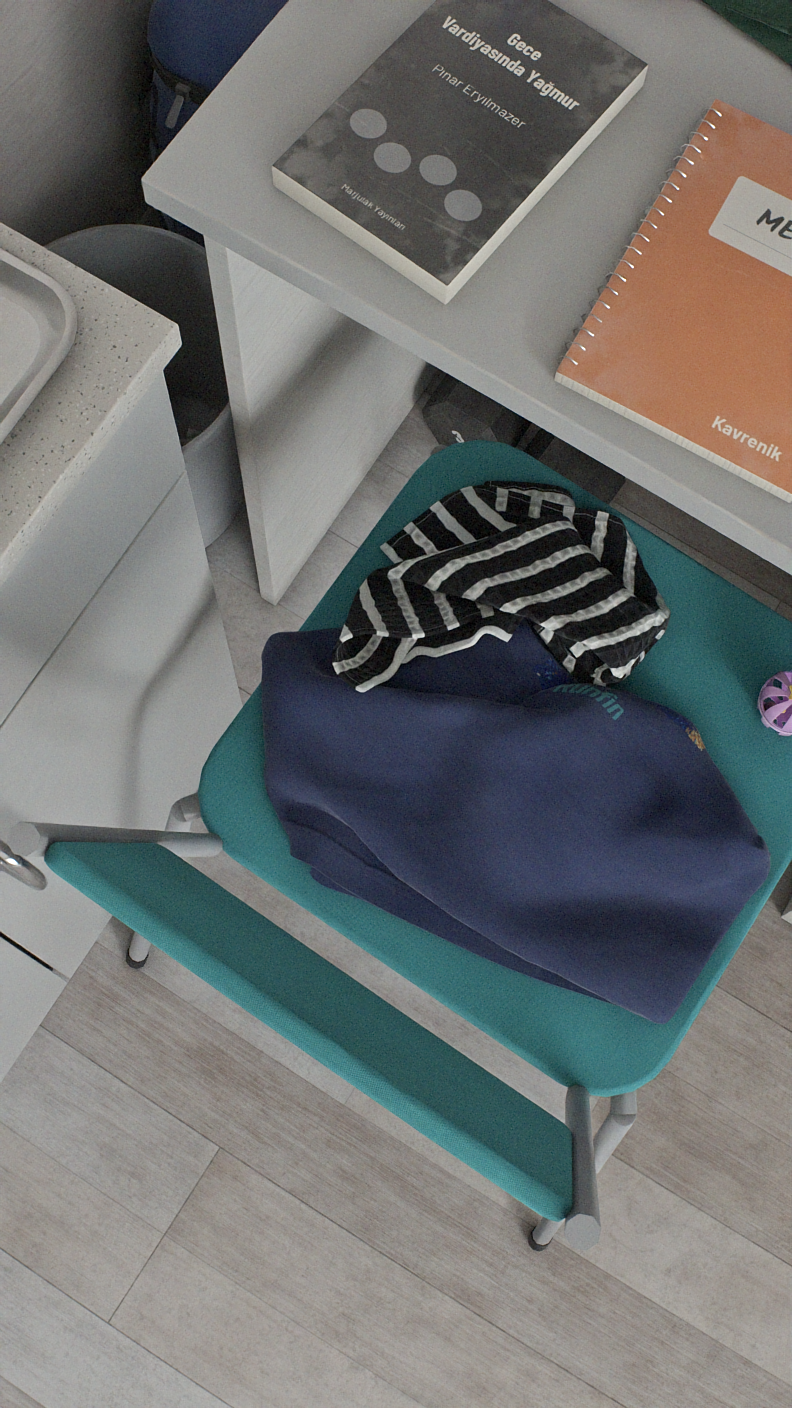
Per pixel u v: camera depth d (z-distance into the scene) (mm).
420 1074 738
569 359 846
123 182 1577
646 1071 1042
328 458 1482
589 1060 1043
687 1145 1462
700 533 1643
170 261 1446
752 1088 1479
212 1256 1423
